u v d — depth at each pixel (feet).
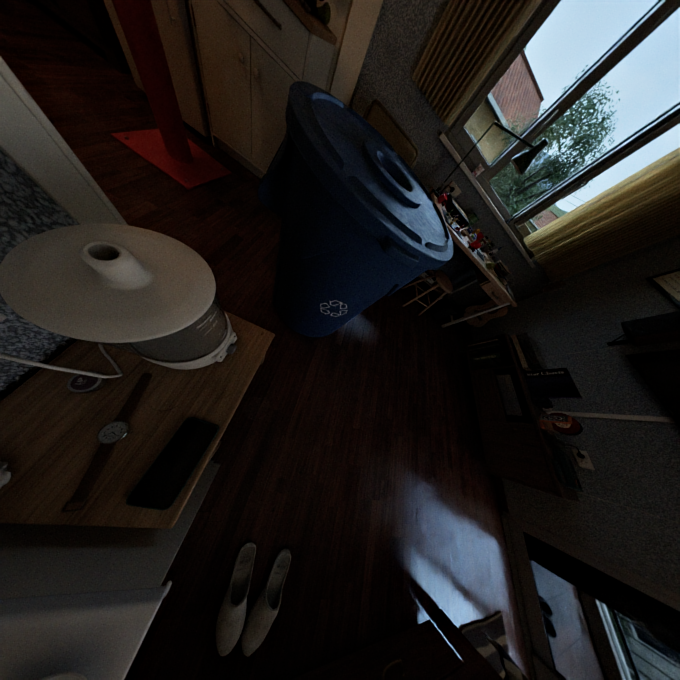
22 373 0.834
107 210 0.833
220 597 1.819
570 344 5.103
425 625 2.648
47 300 0.468
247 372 1.366
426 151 4.159
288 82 2.956
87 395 0.911
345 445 3.170
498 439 4.662
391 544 2.957
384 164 1.625
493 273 4.709
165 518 0.902
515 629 3.681
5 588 0.592
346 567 2.503
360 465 3.181
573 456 4.215
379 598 2.575
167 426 1.029
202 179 3.551
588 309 5.080
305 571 2.253
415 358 5.311
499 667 3.157
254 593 1.954
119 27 2.826
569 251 4.943
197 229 3.154
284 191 1.569
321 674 1.892
